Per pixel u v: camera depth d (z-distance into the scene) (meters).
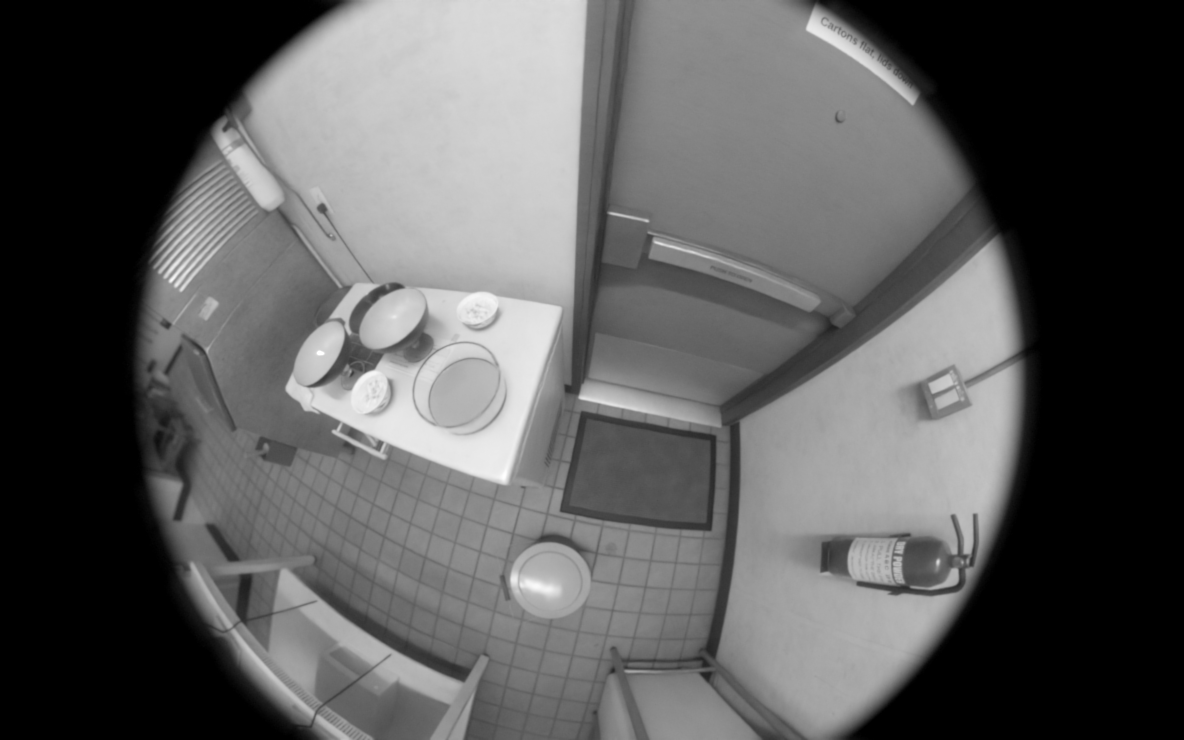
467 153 0.410
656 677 0.709
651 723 0.423
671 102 0.323
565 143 0.380
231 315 0.427
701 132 0.362
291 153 0.320
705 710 0.456
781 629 0.543
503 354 0.641
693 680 0.662
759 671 0.505
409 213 0.566
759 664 0.527
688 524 1.190
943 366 0.285
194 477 0.804
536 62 0.239
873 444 0.494
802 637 0.443
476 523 1.149
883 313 0.458
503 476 0.504
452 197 0.518
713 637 0.855
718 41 0.187
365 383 0.534
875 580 0.285
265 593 0.655
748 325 0.840
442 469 1.263
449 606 0.924
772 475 0.970
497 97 0.299
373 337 0.521
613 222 0.575
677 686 0.631
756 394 1.157
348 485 1.142
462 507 1.180
